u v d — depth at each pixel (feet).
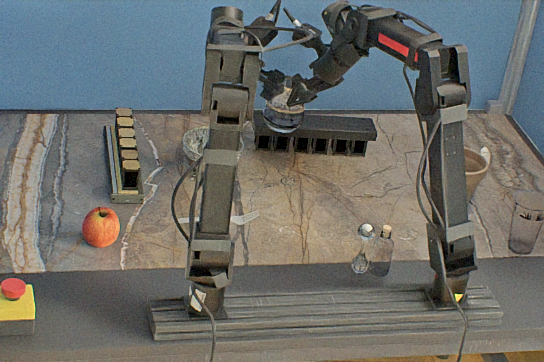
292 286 8.238
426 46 7.827
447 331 8.060
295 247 8.589
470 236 7.971
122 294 7.943
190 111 9.954
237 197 9.007
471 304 8.155
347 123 9.575
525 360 11.866
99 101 9.765
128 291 7.975
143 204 8.781
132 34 9.546
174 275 8.173
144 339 7.614
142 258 8.264
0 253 8.117
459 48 7.808
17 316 7.435
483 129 10.307
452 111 7.777
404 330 8.010
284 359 7.908
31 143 9.248
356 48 8.506
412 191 9.378
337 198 9.166
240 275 8.263
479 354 11.848
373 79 10.223
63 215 8.551
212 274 7.594
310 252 8.564
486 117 10.484
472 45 10.275
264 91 8.539
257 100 10.077
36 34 9.373
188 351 7.660
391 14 8.265
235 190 9.079
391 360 11.607
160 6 9.483
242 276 8.257
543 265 8.815
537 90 10.163
